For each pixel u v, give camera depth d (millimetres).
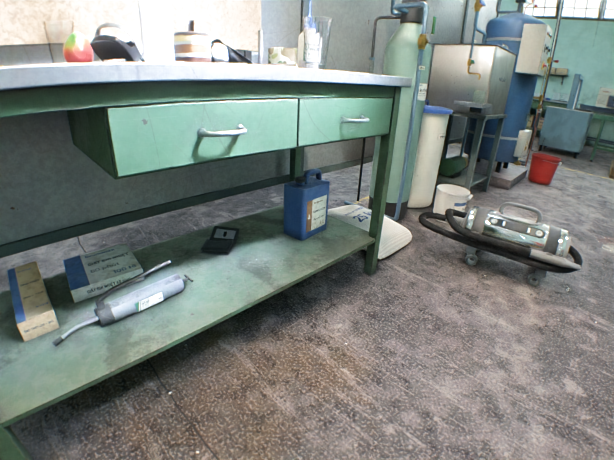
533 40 2264
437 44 2123
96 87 499
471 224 1476
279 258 1174
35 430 694
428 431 767
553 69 5919
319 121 892
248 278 1051
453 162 2394
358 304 1237
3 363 662
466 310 1214
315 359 983
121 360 714
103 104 516
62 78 439
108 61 508
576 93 4622
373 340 1064
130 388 845
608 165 4183
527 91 2566
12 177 878
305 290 1309
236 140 727
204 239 1286
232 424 773
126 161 574
